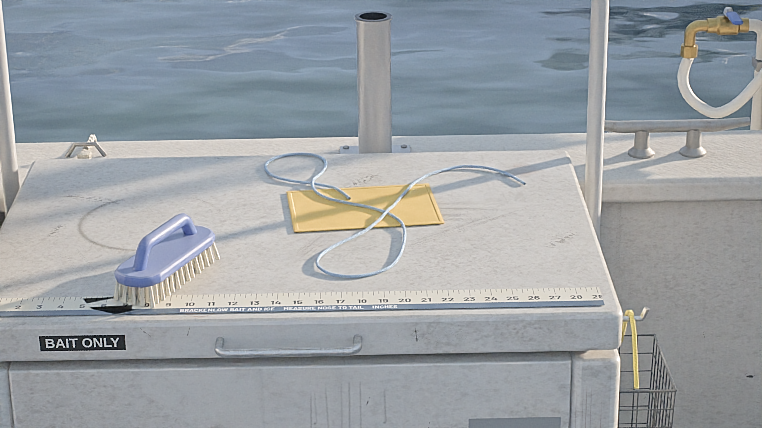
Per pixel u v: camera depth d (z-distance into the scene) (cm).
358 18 253.0
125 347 198.6
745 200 255.0
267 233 221.2
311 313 199.1
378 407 202.2
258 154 265.3
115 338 198.2
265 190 235.1
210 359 201.9
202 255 212.2
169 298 203.1
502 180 237.3
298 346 199.0
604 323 198.4
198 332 198.1
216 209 228.9
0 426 202.5
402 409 202.4
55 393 200.9
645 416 271.8
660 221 258.8
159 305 201.3
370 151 259.8
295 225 222.8
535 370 200.6
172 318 198.3
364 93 256.6
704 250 260.8
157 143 270.5
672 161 260.1
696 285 263.0
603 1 236.5
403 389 201.3
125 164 245.1
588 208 248.7
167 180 239.1
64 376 200.0
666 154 262.9
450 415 202.8
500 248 215.7
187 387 200.8
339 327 198.1
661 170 256.6
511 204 229.2
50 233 222.1
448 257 213.3
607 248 260.4
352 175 239.9
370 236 219.8
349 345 199.0
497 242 217.5
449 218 225.0
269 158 246.6
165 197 233.2
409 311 199.2
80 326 197.6
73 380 200.2
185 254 205.4
